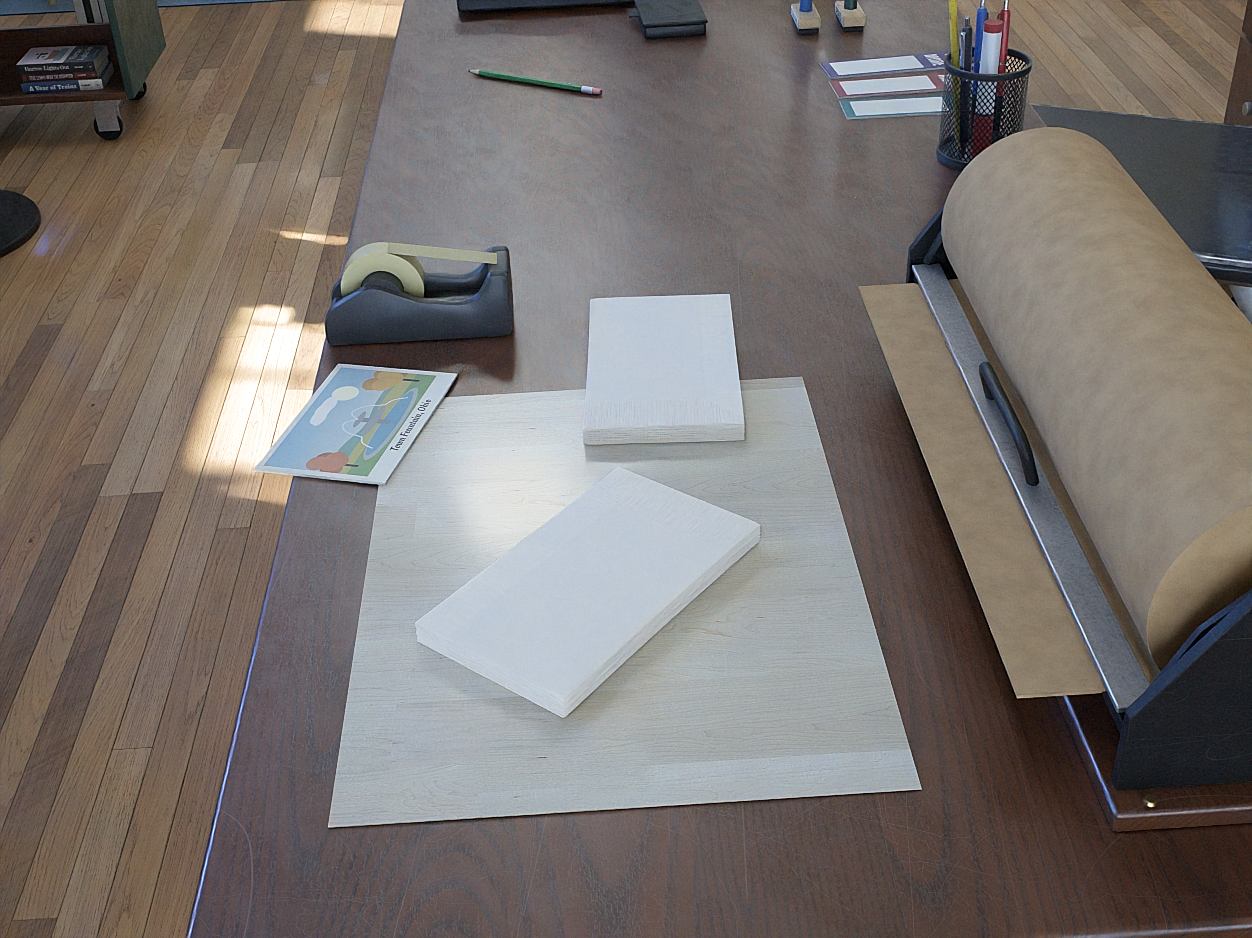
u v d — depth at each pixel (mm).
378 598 936
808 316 1218
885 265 1288
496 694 860
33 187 3823
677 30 1797
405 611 924
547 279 1289
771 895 735
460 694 861
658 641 893
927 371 1042
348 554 976
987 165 1075
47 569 2492
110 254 3480
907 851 755
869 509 996
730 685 859
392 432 1089
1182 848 750
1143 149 3030
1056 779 792
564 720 840
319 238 3510
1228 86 4098
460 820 783
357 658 890
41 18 5000
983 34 1387
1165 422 783
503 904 737
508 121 1596
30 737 2163
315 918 734
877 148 1499
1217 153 3004
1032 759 804
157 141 4051
